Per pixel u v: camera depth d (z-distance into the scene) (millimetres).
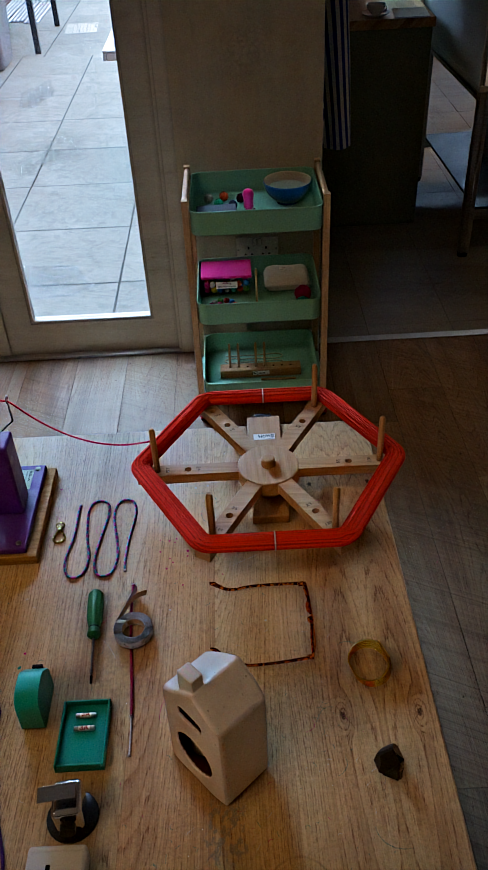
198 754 976
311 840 900
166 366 3047
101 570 1230
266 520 1288
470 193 3474
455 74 3533
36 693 991
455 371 2940
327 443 1450
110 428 2755
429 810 921
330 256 3722
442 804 926
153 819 925
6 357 3120
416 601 2110
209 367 2870
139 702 1046
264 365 2804
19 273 2927
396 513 2371
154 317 3052
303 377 2796
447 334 3137
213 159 2596
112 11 2415
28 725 1013
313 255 2703
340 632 1120
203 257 2804
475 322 3205
